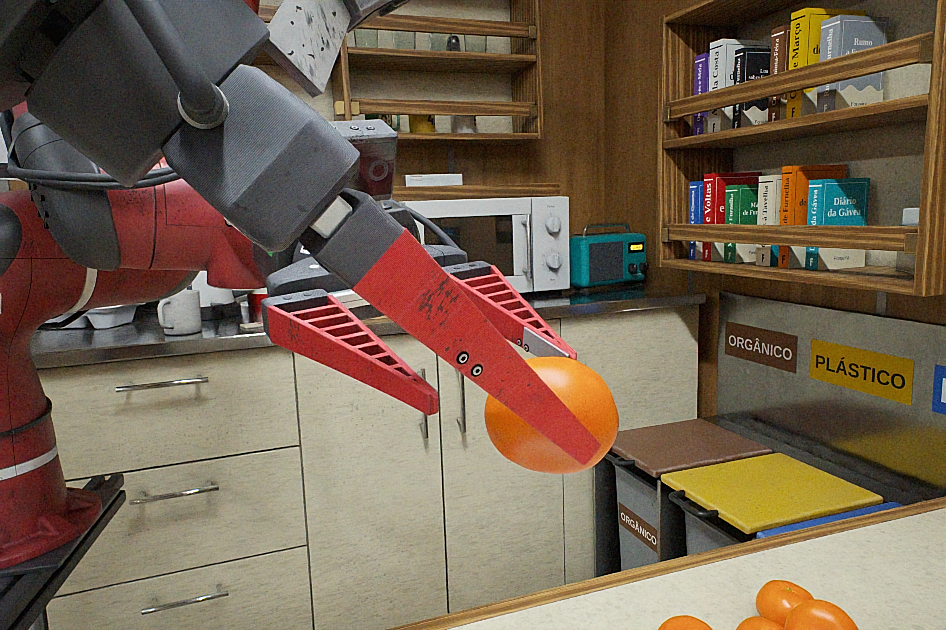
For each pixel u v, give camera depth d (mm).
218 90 148
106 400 1375
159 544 1448
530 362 259
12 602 652
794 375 1590
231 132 161
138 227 463
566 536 1799
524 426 248
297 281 369
